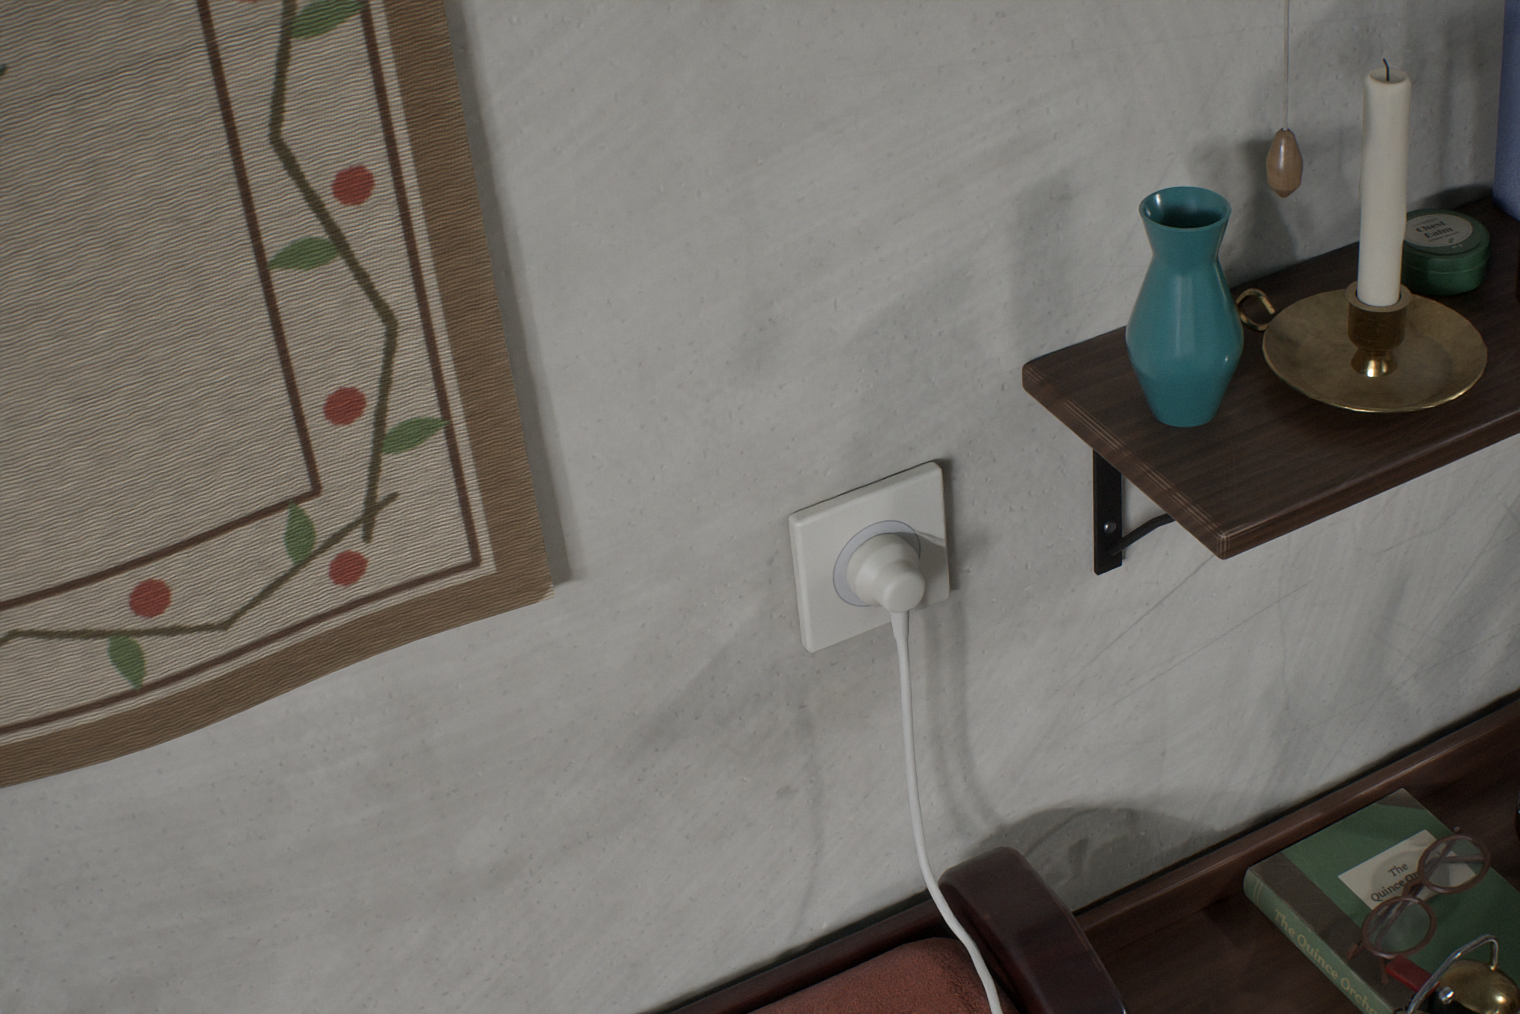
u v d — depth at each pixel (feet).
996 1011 3.942
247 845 3.546
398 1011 3.880
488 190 3.162
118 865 3.449
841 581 3.785
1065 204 3.651
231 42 2.841
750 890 4.125
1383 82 3.343
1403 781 4.731
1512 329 3.719
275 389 3.124
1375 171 3.415
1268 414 3.583
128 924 3.515
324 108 2.948
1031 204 3.619
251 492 3.182
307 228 3.026
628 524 3.574
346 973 3.780
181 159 2.887
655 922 4.055
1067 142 3.588
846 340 3.587
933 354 3.683
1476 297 3.809
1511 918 4.384
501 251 3.222
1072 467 3.956
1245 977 4.460
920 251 3.565
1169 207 3.463
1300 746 4.678
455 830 3.730
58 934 3.460
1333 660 4.583
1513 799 4.771
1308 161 3.850
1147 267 3.801
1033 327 3.752
